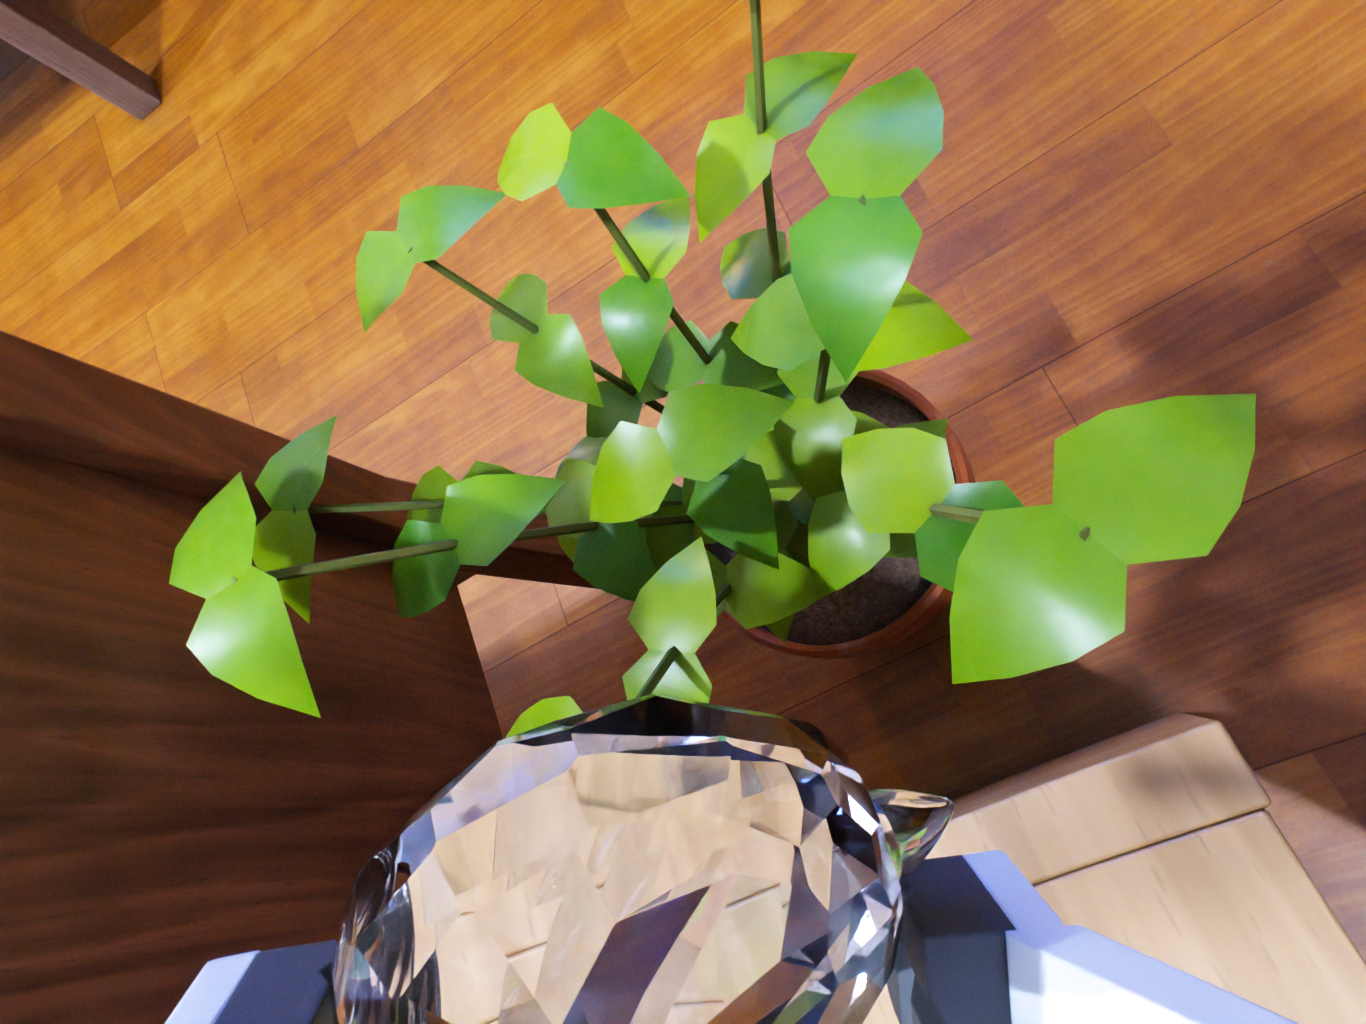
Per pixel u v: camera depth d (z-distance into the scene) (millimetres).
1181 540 260
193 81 1575
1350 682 802
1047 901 268
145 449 534
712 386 434
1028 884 108
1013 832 274
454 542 467
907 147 332
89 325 1584
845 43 1095
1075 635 269
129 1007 418
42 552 478
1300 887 247
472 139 1313
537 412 1192
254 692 381
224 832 493
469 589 1189
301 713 577
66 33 1487
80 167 1658
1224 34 928
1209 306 890
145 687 491
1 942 388
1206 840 256
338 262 1382
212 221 1506
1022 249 970
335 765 582
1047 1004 97
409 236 533
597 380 1161
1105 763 268
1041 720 888
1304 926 245
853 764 952
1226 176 905
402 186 1354
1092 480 273
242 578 384
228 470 584
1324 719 805
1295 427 847
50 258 1652
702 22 1183
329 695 605
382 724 638
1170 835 259
